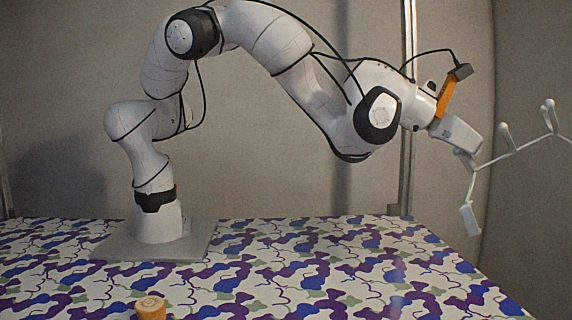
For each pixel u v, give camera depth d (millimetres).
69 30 1260
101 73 1305
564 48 945
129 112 795
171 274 737
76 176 1375
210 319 573
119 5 1259
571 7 888
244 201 1435
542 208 1108
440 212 1497
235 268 774
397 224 1033
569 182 966
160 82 755
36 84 1290
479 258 1546
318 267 774
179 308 603
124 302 609
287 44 591
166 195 885
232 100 1359
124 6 1261
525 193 1216
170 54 714
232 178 1415
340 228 1019
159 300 557
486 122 1433
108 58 1296
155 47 709
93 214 1410
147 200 863
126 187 1397
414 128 633
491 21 1349
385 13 1326
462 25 1348
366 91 611
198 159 1393
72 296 607
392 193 1465
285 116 1382
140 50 1300
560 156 1011
